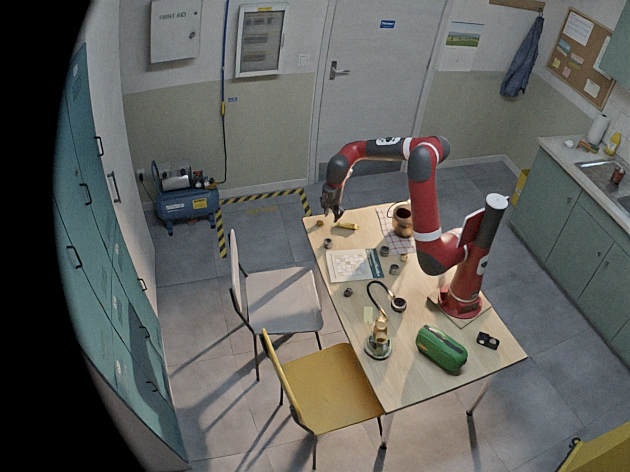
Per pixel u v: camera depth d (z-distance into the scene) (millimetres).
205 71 2113
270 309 1807
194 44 1849
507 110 4081
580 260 3021
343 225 2053
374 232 2121
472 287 1822
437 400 2239
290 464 1574
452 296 1867
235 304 1520
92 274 815
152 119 1992
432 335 1629
